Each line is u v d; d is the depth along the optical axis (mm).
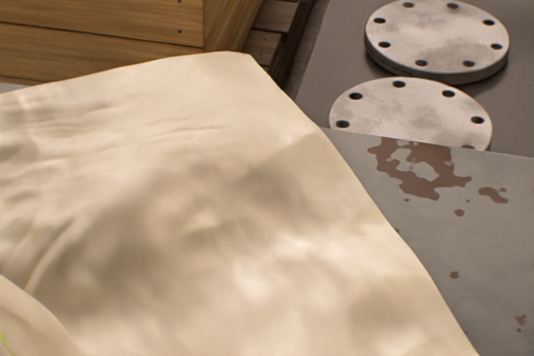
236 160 453
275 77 2255
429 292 408
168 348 391
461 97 1884
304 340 394
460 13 2123
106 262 410
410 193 458
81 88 500
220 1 1969
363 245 427
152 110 481
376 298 404
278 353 390
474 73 1991
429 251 434
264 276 416
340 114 1840
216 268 419
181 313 402
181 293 409
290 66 2408
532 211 452
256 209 441
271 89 505
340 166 462
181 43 1903
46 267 408
